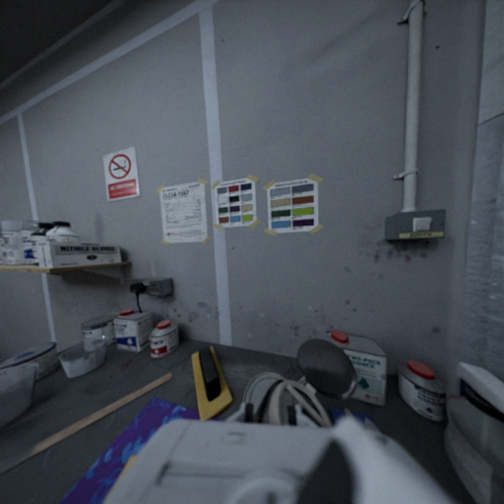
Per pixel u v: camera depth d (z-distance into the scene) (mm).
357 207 336
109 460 210
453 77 276
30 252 470
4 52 592
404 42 291
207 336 483
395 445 91
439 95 283
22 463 210
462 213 288
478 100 269
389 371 345
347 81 322
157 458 84
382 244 328
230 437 98
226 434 101
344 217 345
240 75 385
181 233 476
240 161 403
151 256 522
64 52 560
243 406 140
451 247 296
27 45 574
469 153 278
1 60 616
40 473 200
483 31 261
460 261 294
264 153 384
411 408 268
